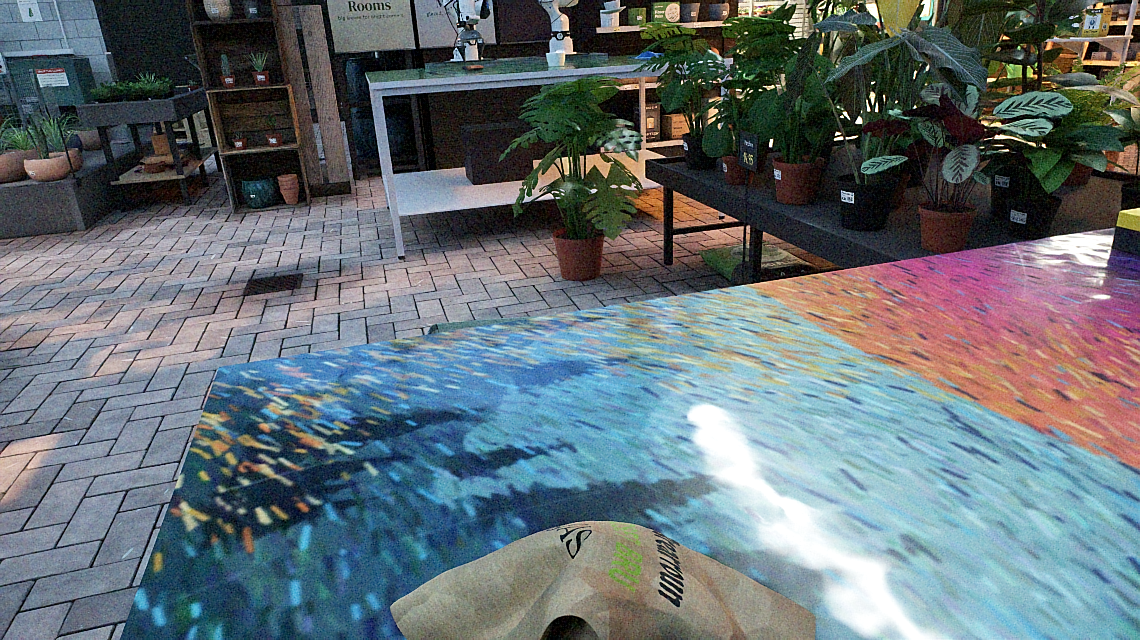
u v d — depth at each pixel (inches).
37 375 102.79
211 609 18.05
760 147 105.09
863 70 86.64
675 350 30.93
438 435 25.36
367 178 235.39
